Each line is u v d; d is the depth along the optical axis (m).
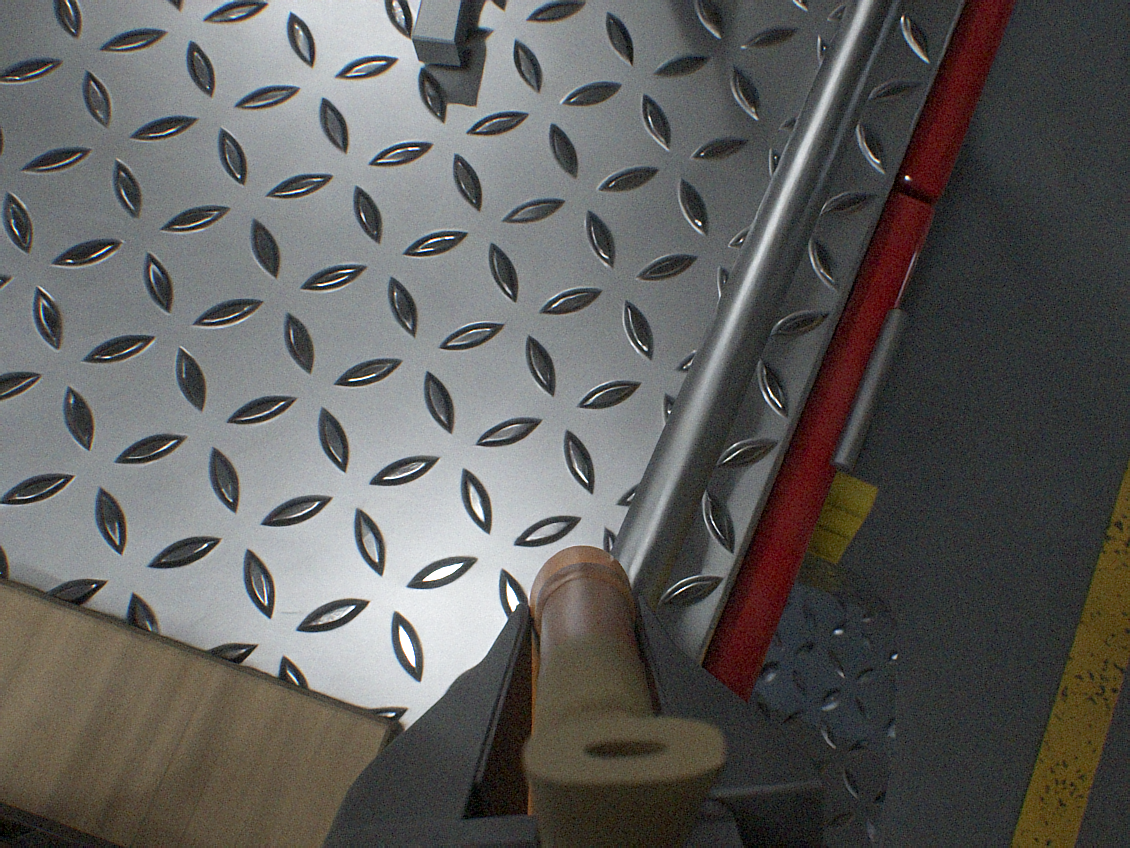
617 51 0.376
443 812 0.119
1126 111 1.583
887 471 1.417
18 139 0.347
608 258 0.358
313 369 0.339
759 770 0.128
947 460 1.429
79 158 0.347
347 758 0.300
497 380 0.344
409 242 0.352
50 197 0.343
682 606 0.334
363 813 0.120
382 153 0.358
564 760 0.064
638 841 0.072
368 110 0.361
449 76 0.367
